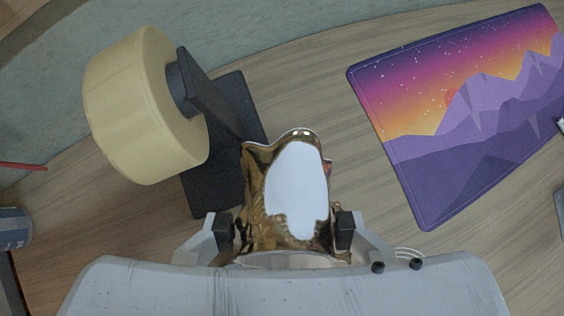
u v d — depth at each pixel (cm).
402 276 10.0
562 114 30.8
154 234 30.9
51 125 26.0
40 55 15.9
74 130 30.4
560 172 30.0
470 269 9.8
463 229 29.9
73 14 14.5
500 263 29.0
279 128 31.9
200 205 29.0
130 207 31.3
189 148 14.0
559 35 32.4
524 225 29.4
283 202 14.3
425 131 31.1
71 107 25.4
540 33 32.5
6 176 29.7
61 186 32.0
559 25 32.9
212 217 14.8
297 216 14.0
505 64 31.9
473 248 29.5
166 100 12.7
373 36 32.9
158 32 14.2
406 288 9.5
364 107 31.6
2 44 12.4
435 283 9.5
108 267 10.1
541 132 30.6
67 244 31.0
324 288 9.9
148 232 30.9
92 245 30.9
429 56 32.2
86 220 31.3
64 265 30.6
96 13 15.8
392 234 30.2
